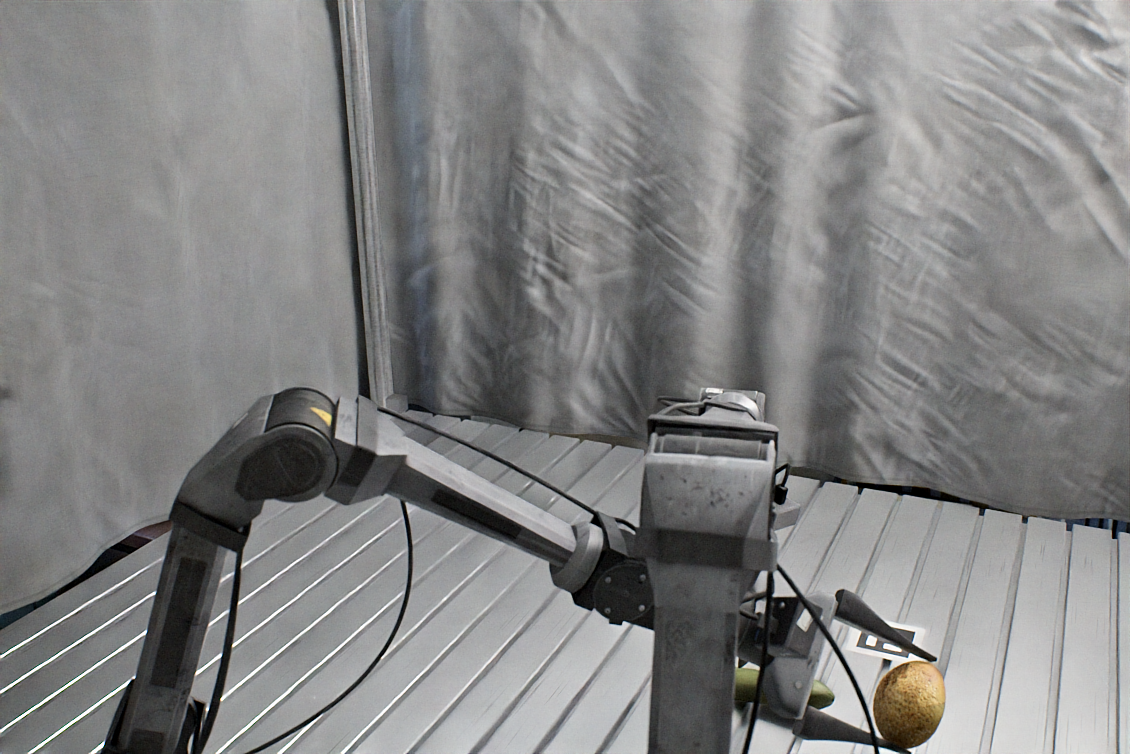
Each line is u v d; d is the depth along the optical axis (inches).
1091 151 53.54
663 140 62.96
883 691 35.90
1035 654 47.90
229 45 60.29
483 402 74.42
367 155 69.89
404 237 73.13
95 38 52.35
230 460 29.63
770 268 62.47
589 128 64.73
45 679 47.12
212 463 30.27
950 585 53.40
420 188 70.61
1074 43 52.48
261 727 43.89
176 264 58.16
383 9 68.29
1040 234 55.79
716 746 25.93
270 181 65.34
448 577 54.73
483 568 56.06
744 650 34.52
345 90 68.80
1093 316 55.81
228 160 61.40
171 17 56.65
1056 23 52.72
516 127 66.22
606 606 33.44
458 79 67.42
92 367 55.37
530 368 71.00
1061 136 53.94
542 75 64.46
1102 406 57.40
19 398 50.59
